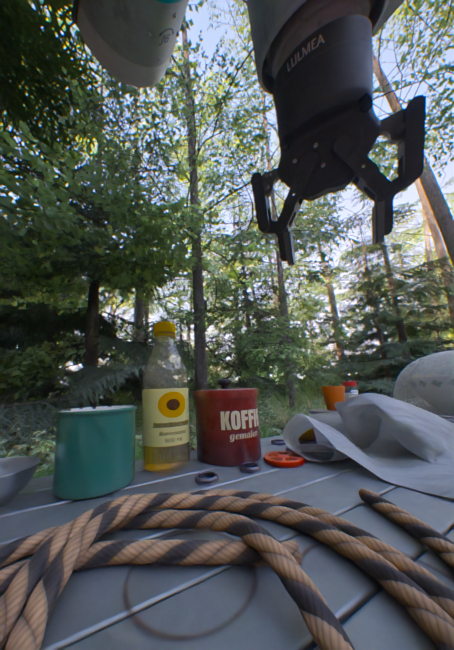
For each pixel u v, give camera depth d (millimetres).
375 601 100
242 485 226
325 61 164
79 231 2527
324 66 165
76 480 209
